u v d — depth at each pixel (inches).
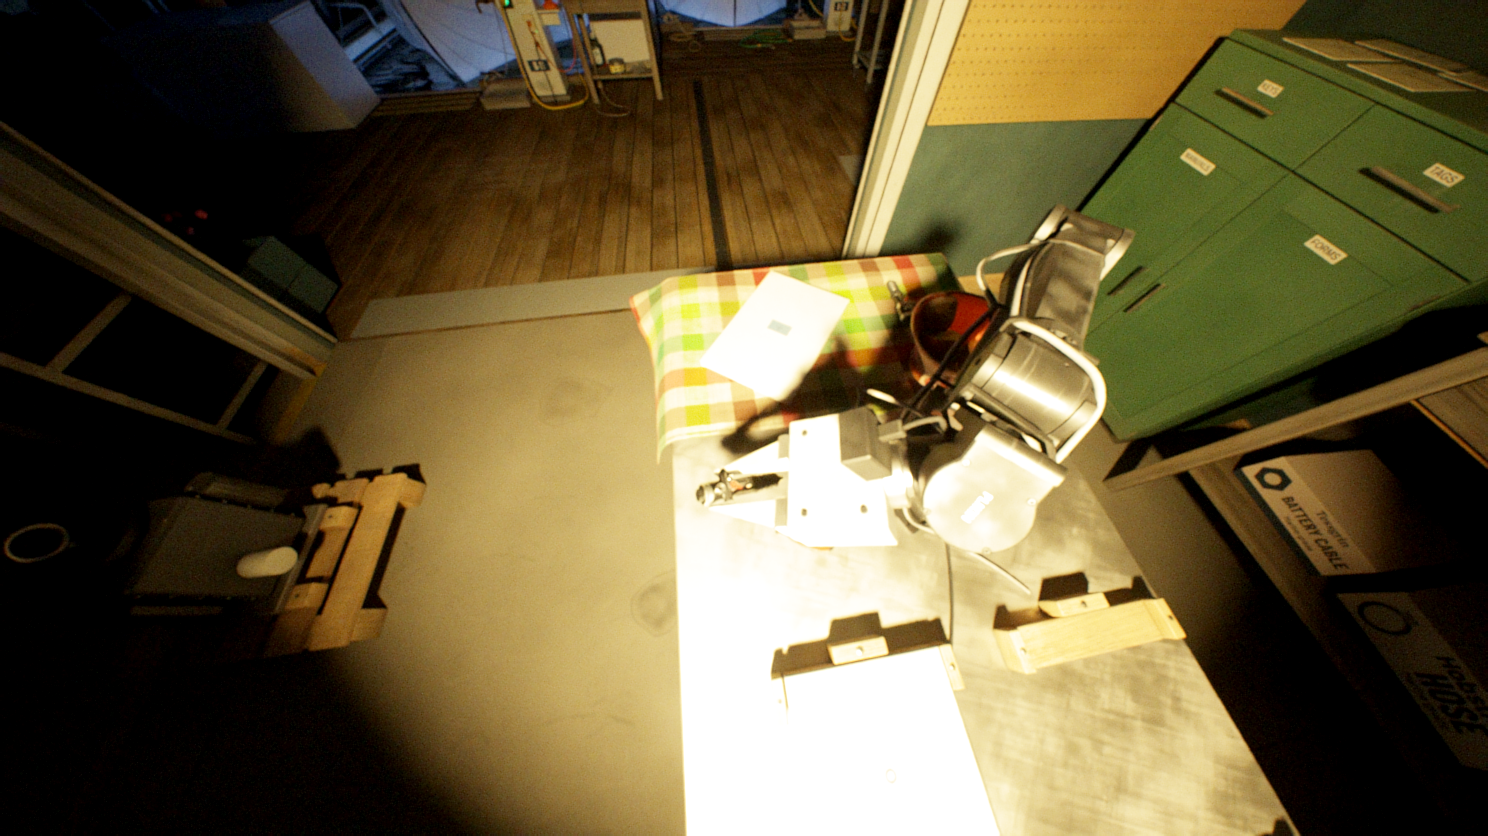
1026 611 16.02
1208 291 38.01
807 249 74.65
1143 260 43.64
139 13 169.36
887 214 46.79
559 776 33.46
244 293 48.17
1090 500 18.68
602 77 106.21
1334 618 32.59
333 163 90.77
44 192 32.63
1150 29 34.91
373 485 43.35
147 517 28.37
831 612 15.90
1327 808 32.71
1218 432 52.44
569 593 41.44
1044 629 14.99
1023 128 42.62
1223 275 36.65
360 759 33.58
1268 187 32.59
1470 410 23.00
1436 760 27.29
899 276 26.97
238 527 32.80
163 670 36.49
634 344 60.67
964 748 12.60
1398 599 29.19
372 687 36.48
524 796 32.67
